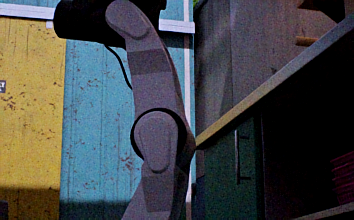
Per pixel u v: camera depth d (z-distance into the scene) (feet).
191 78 14.714
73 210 13.300
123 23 5.456
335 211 5.044
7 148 13.155
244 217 6.432
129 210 5.132
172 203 5.038
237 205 6.645
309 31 9.678
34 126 13.407
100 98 14.075
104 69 14.256
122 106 14.146
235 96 12.664
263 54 11.398
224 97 13.299
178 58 14.769
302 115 6.479
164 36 14.832
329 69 5.204
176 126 5.086
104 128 13.901
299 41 5.238
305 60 5.112
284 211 6.161
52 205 13.068
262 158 6.268
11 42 13.766
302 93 5.816
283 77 5.506
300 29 9.988
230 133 6.996
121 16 5.479
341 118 6.579
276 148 6.315
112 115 14.038
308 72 5.278
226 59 13.327
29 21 13.986
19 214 12.865
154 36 5.380
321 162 6.392
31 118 13.437
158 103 5.305
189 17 15.115
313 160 6.377
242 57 12.419
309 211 6.222
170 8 15.060
